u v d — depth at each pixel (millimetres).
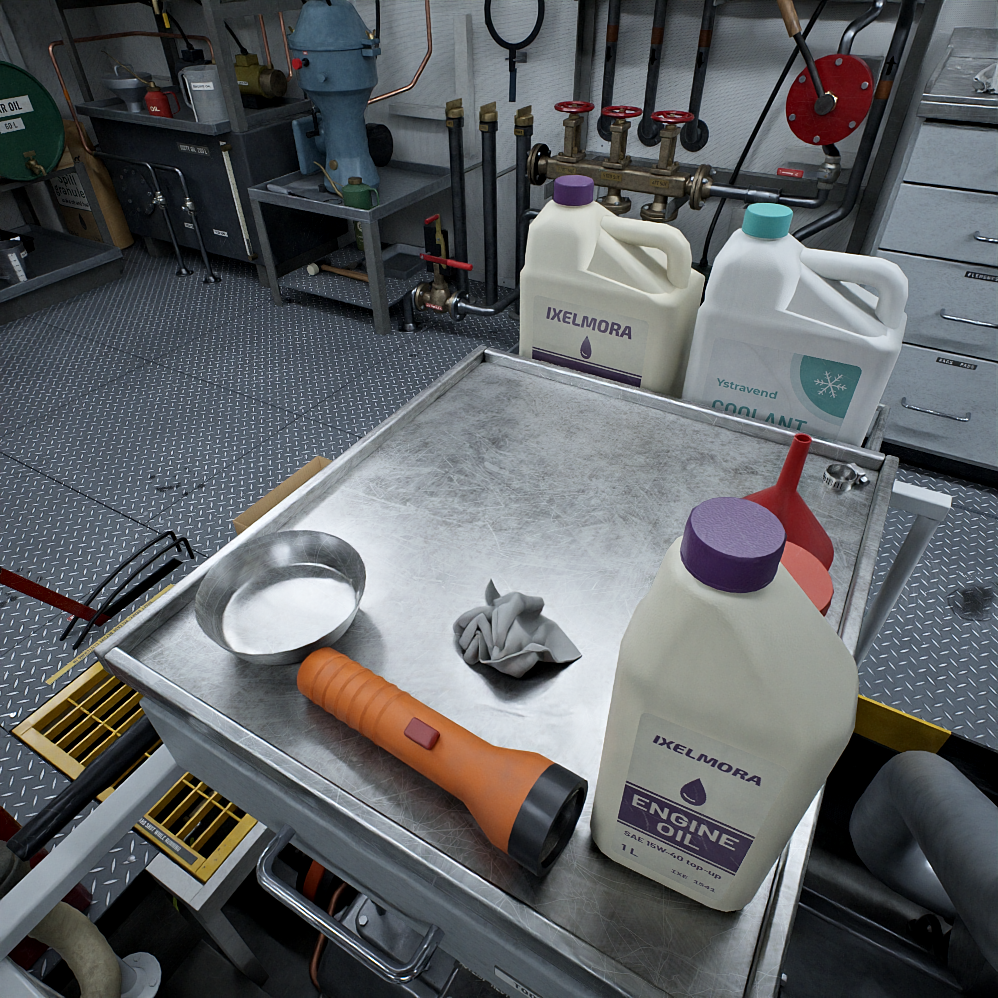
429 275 2612
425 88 2446
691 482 633
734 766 269
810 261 647
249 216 2563
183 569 1557
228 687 467
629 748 297
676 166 1831
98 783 536
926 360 1594
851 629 482
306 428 1991
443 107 2437
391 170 2629
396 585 538
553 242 734
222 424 2013
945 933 1341
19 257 2528
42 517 1702
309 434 1967
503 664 456
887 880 1218
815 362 656
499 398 749
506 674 473
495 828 356
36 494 1772
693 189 1777
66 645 1395
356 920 1071
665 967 339
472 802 370
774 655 239
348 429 1984
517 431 700
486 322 2510
